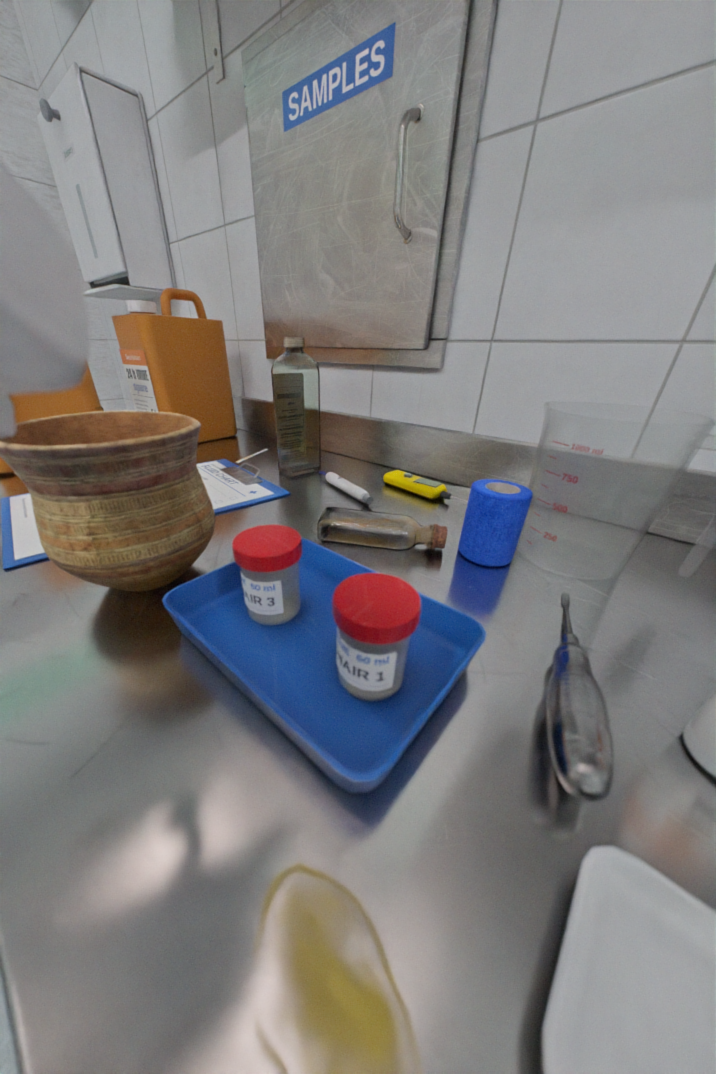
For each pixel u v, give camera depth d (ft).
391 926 0.438
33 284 0.241
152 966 0.407
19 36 3.054
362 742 0.631
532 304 1.412
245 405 2.825
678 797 0.570
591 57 1.090
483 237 1.437
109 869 0.481
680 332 1.179
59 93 2.329
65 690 0.727
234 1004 0.384
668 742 0.650
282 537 0.842
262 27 1.705
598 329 1.310
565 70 1.133
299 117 1.663
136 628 0.888
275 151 1.808
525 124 1.238
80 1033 0.367
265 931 0.432
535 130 1.227
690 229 1.086
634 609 0.983
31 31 2.950
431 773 0.596
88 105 2.226
